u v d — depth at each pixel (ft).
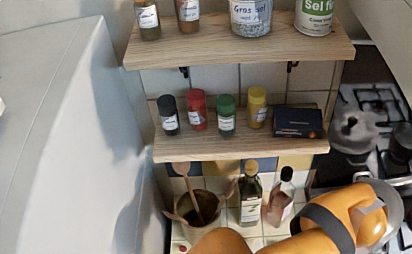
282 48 1.662
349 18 1.999
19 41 1.855
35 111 1.373
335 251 1.428
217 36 1.784
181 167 2.856
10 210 1.030
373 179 2.931
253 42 1.717
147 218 2.754
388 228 2.530
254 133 2.369
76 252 1.365
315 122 2.243
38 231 1.075
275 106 2.529
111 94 2.042
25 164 1.171
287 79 2.391
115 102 2.115
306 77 2.352
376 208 1.620
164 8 2.011
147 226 2.730
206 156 2.299
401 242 2.909
